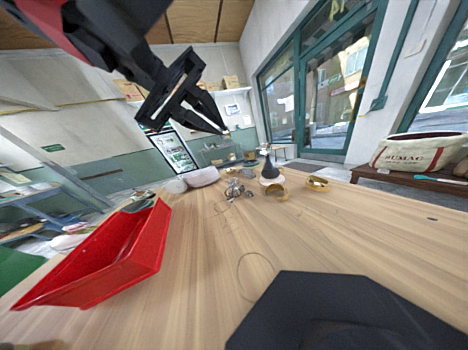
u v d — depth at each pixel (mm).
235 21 1911
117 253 209
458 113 3496
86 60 114
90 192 1794
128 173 2842
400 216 167
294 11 1343
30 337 126
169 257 185
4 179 1416
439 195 894
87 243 181
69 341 117
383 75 1017
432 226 146
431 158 790
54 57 1756
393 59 924
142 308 130
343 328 55
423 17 770
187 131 2830
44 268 220
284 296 109
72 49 106
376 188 1122
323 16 1372
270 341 88
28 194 1303
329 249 146
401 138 973
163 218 264
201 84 2294
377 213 180
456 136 702
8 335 132
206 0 1544
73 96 1999
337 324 64
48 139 2141
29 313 150
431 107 6088
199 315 115
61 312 143
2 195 1463
